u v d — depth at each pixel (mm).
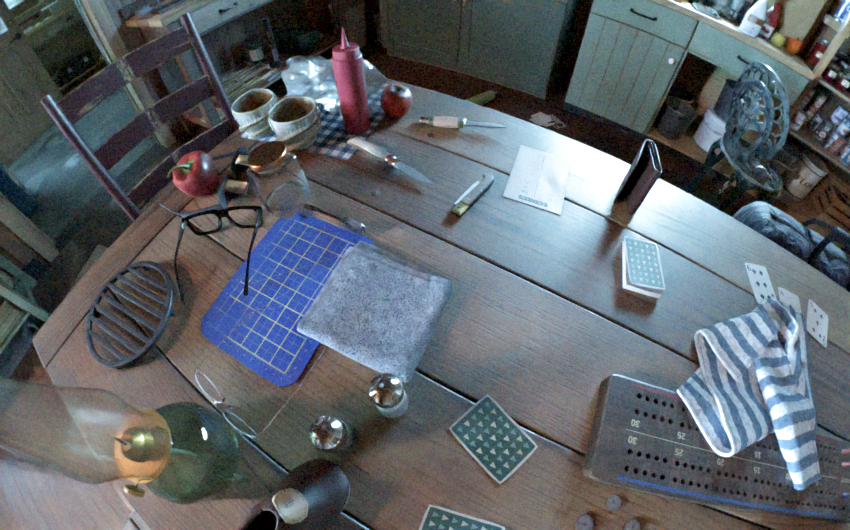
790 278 471
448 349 413
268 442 344
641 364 398
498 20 1772
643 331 424
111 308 424
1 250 1061
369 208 533
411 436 356
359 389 384
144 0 1222
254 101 624
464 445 351
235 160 558
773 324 386
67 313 412
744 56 1141
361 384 388
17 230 1106
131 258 476
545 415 368
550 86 2080
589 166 602
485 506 314
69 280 1288
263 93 614
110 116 2170
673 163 1803
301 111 609
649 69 1493
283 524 255
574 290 459
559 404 375
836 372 364
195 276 461
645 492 303
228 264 474
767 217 668
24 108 1887
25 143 2011
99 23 1084
